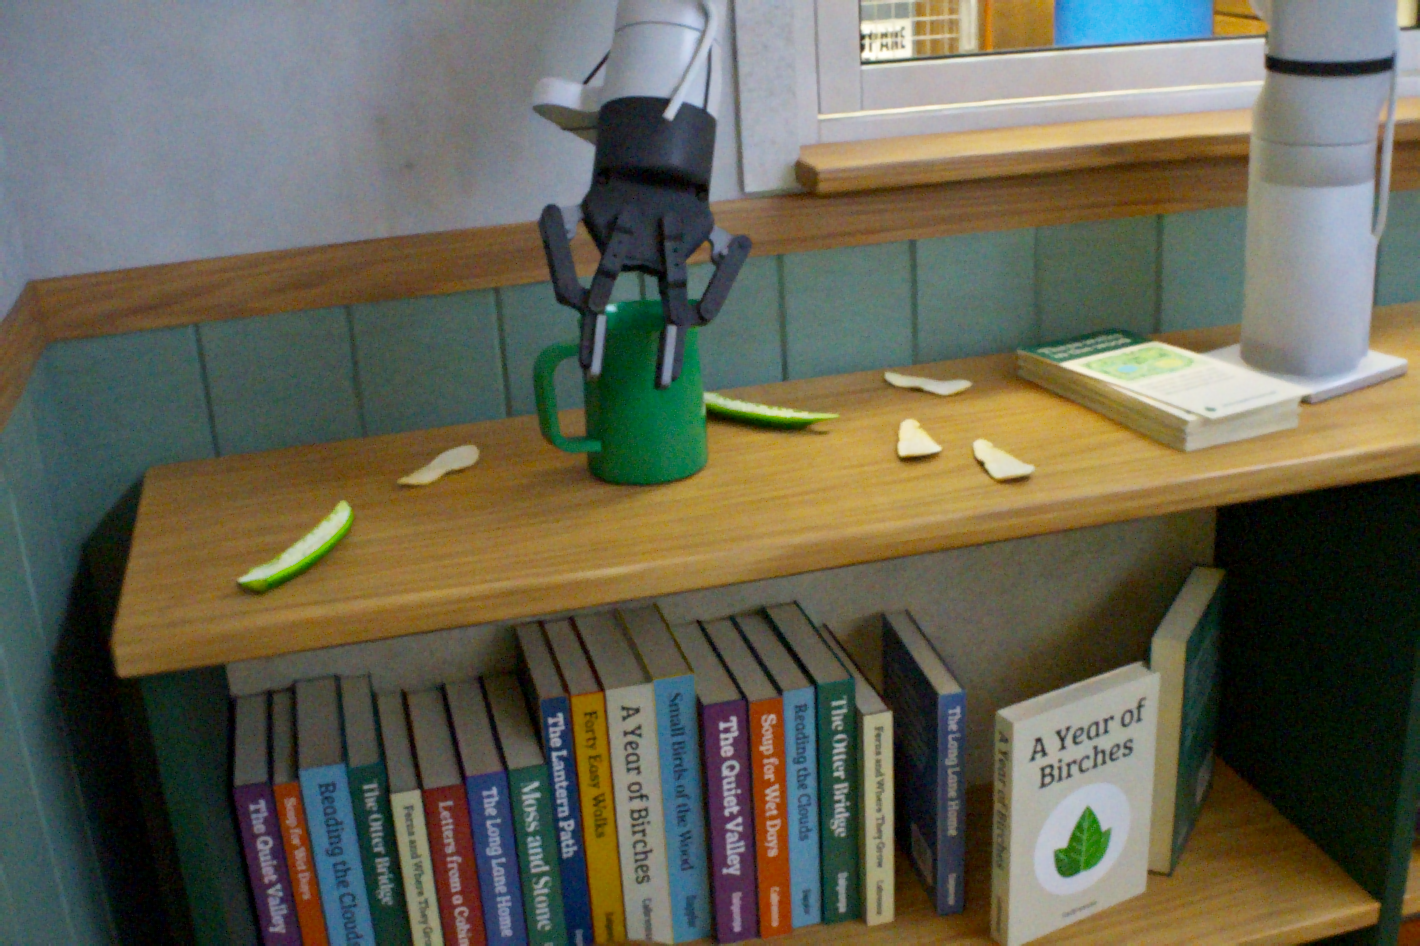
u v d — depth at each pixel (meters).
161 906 1.281
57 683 1.001
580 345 0.991
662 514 1.023
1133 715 1.208
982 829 1.380
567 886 1.209
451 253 1.182
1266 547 1.343
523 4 1.142
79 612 1.119
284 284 1.158
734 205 1.227
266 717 1.197
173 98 1.102
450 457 1.134
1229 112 1.344
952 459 1.088
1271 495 1.057
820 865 1.253
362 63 1.127
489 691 1.254
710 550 0.966
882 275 1.278
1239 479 1.044
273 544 1.011
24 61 1.068
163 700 0.923
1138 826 1.249
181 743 0.935
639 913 1.229
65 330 1.128
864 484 1.053
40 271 1.117
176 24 1.086
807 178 1.202
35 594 0.973
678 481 1.077
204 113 1.111
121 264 1.130
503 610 0.942
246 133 1.123
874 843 1.234
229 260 1.145
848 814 1.233
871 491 1.040
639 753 1.182
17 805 0.842
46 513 1.047
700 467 1.088
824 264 1.262
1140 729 1.216
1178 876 1.295
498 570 0.953
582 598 0.952
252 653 0.911
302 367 1.184
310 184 1.146
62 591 1.065
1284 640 1.334
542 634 1.254
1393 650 1.186
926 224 1.270
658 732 1.186
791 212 1.239
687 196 1.001
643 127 0.975
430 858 1.142
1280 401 1.093
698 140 0.986
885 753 1.208
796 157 1.226
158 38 1.086
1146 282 1.340
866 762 1.207
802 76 1.263
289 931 1.147
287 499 1.086
